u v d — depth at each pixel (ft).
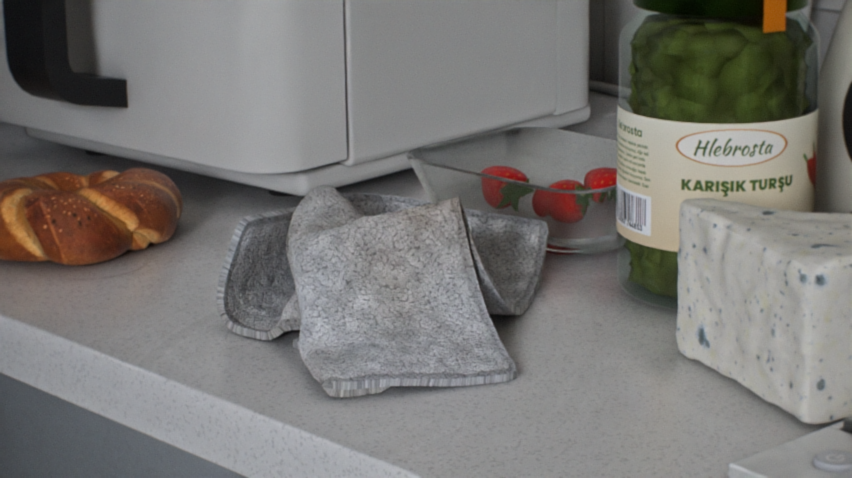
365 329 2.737
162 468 2.859
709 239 2.637
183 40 3.539
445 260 2.771
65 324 2.947
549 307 2.990
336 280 2.750
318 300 2.739
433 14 3.714
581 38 4.069
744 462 2.206
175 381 2.690
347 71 3.571
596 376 2.682
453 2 3.751
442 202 2.770
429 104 3.749
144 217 3.298
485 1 3.820
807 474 2.169
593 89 4.636
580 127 4.250
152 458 2.874
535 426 2.500
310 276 2.751
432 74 3.741
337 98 3.554
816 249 2.459
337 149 3.576
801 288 2.431
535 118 4.013
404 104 3.696
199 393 2.648
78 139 3.978
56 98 3.595
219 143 3.531
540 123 4.041
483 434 2.476
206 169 3.724
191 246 3.363
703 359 2.702
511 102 3.933
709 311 2.678
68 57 3.564
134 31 3.628
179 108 3.586
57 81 3.555
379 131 3.657
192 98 3.556
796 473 2.172
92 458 2.997
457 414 2.547
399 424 2.515
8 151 4.111
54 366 2.910
